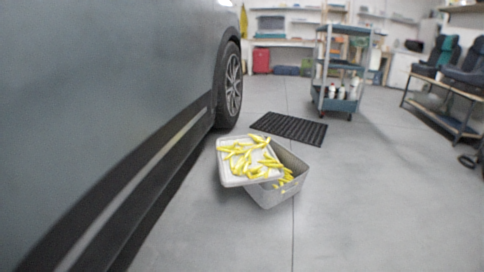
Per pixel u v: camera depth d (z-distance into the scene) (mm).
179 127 612
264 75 3540
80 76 222
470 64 825
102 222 296
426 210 562
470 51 786
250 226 651
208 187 852
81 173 249
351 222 610
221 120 1149
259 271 489
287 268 489
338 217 643
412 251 428
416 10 2270
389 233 524
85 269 238
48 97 174
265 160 761
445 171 748
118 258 501
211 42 762
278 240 588
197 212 718
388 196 690
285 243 574
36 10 120
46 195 180
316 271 465
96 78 255
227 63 1062
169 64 480
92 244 266
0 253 93
